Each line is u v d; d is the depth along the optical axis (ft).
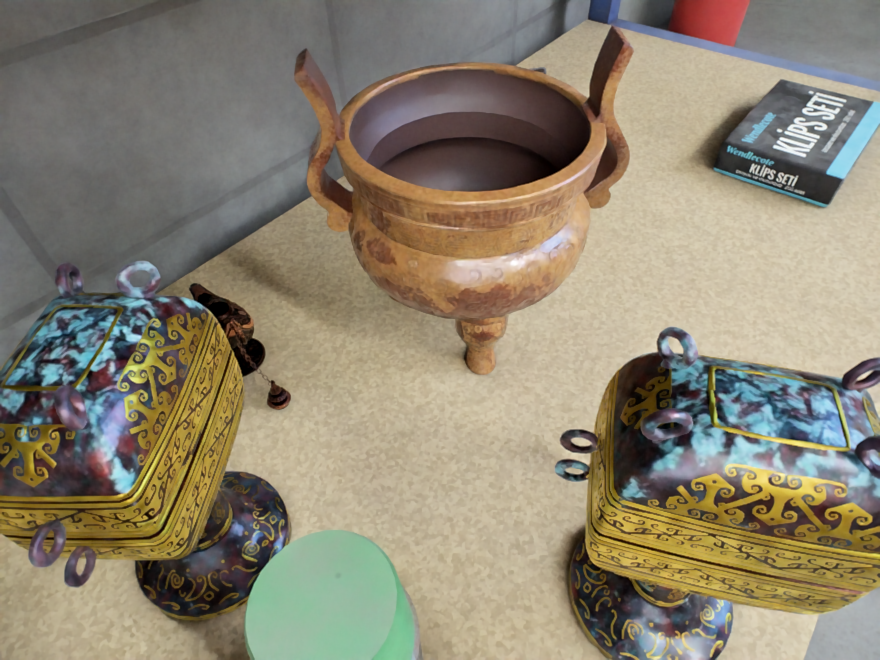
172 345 0.951
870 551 0.762
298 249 2.137
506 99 1.671
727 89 2.885
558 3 3.469
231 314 1.638
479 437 1.600
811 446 0.746
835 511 0.741
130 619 1.309
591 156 1.327
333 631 0.674
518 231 1.354
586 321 1.881
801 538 0.772
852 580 0.820
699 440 0.764
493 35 3.107
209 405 1.052
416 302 1.481
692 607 1.215
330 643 0.666
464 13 2.843
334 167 2.619
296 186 2.492
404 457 1.562
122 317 0.915
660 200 2.302
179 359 0.959
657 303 1.930
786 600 0.909
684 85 2.922
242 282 2.024
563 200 1.308
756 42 4.596
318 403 1.682
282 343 1.836
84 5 1.607
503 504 1.470
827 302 1.921
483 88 1.672
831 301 1.924
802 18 4.869
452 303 1.442
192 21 1.846
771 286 1.974
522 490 1.495
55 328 0.889
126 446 0.834
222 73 2.000
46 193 1.743
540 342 1.824
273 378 1.745
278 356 1.801
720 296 1.947
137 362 0.889
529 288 1.442
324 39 2.265
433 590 1.336
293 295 1.978
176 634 1.286
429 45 2.749
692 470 0.765
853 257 2.063
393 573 0.717
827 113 2.442
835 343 1.806
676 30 4.324
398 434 1.610
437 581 1.349
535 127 1.643
